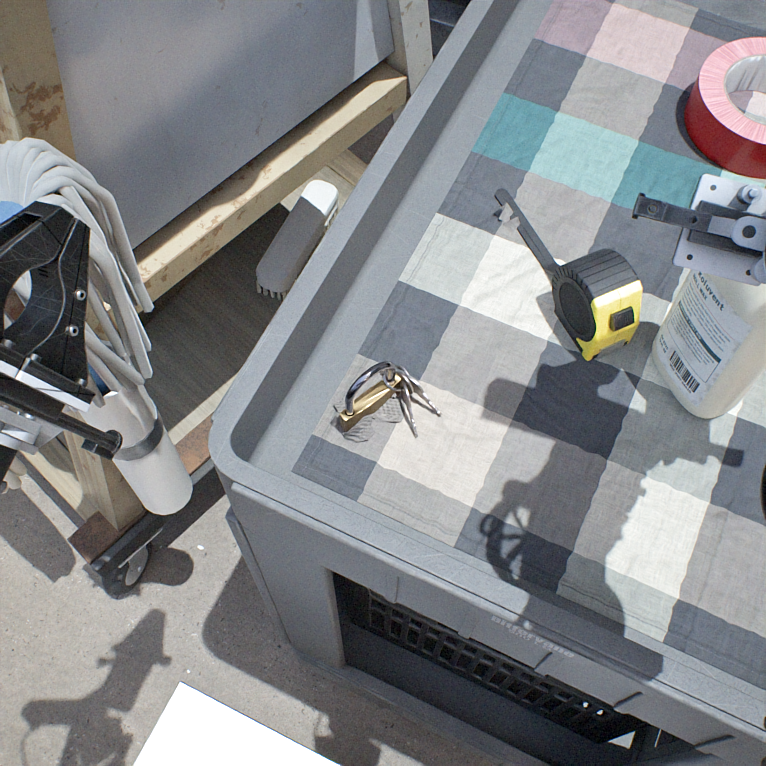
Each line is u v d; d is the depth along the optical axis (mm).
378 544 523
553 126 751
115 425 775
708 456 616
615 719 929
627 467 612
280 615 912
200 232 918
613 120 754
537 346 655
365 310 671
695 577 578
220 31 767
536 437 622
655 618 566
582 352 646
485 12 723
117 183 794
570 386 640
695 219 436
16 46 605
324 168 1514
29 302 400
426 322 665
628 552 586
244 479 541
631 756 1077
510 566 582
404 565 521
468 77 756
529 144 742
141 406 785
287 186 976
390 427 624
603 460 614
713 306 543
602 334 619
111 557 1214
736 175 727
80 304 396
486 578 513
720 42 795
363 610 1046
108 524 1229
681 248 443
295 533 584
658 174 728
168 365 1343
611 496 603
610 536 590
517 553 585
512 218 704
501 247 695
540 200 715
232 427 557
